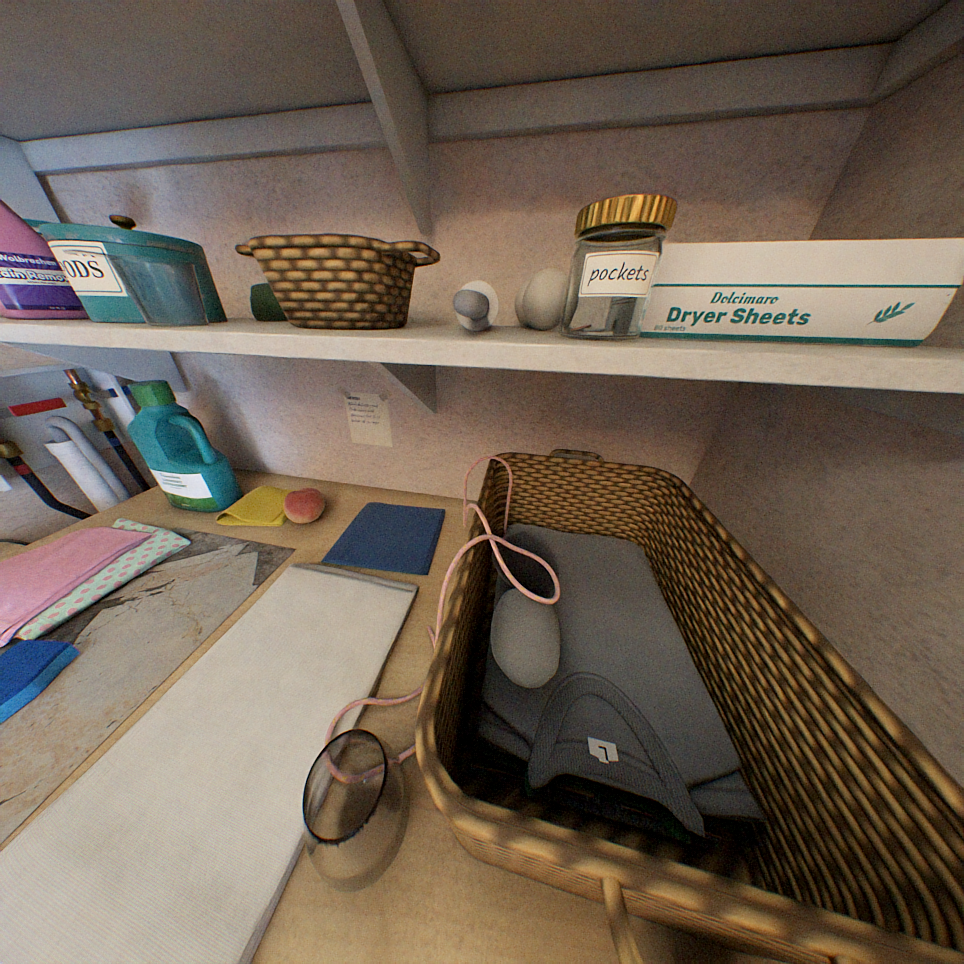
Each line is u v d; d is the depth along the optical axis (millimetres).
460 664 281
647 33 298
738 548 309
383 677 369
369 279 283
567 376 541
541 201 431
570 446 606
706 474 544
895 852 168
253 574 506
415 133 366
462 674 295
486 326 340
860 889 178
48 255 377
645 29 294
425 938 216
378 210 477
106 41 320
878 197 317
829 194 371
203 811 262
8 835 253
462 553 292
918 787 164
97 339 283
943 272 218
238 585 485
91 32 310
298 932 217
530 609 295
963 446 236
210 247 560
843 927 116
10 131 492
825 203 376
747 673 276
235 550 556
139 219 562
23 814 263
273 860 236
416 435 670
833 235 361
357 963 207
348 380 637
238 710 328
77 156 511
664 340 262
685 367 193
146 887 224
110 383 671
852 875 183
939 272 218
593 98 359
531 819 141
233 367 682
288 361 645
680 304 256
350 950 211
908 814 166
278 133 438
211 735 308
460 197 448
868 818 181
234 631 409
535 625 282
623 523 524
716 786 234
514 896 232
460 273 496
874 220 318
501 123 386
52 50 333
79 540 513
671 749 253
